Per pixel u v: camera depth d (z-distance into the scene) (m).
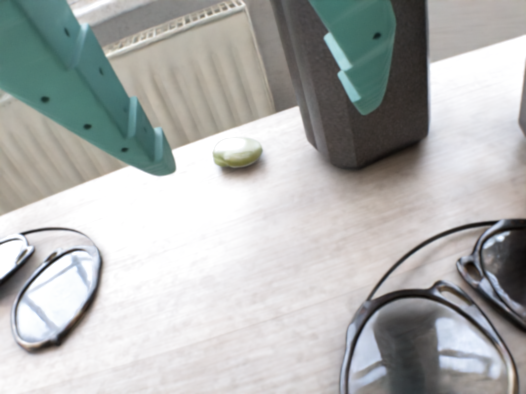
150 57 0.599
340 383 0.096
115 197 0.204
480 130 0.164
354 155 0.156
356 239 0.139
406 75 0.143
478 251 0.116
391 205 0.146
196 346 0.124
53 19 0.063
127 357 0.127
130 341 0.132
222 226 0.164
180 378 0.117
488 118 0.168
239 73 0.649
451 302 0.102
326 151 0.162
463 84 0.195
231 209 0.170
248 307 0.130
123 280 0.156
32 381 0.129
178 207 0.182
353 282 0.126
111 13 0.588
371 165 0.166
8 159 0.655
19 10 0.053
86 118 0.074
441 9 0.621
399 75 0.142
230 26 0.594
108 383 0.122
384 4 0.066
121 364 0.126
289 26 0.135
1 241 0.192
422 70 0.144
